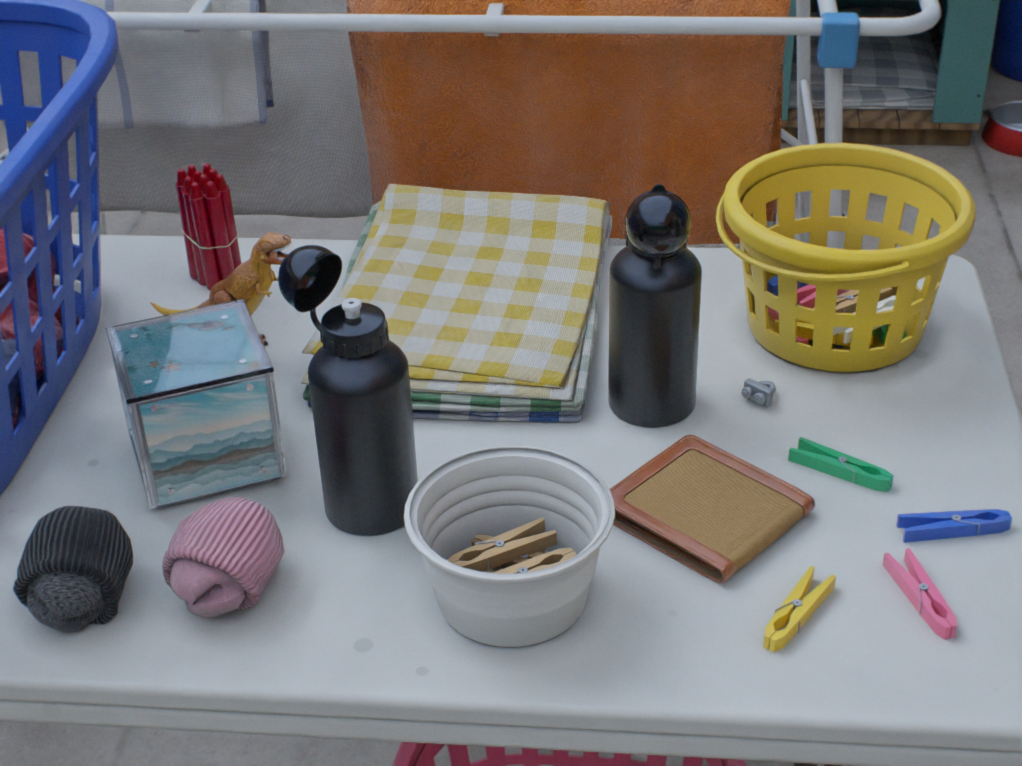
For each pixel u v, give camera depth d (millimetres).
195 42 1421
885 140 3156
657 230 1013
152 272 1343
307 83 1553
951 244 1114
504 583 904
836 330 1184
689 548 998
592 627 962
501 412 1141
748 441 1117
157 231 2945
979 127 3216
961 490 1063
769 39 1361
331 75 1547
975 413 1137
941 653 935
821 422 1133
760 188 1228
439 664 940
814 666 929
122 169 1639
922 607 958
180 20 1357
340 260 991
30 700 947
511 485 1002
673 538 1007
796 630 952
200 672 940
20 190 981
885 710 898
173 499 1066
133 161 1632
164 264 1354
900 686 914
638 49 1381
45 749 1871
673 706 906
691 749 918
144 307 1295
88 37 1196
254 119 1463
